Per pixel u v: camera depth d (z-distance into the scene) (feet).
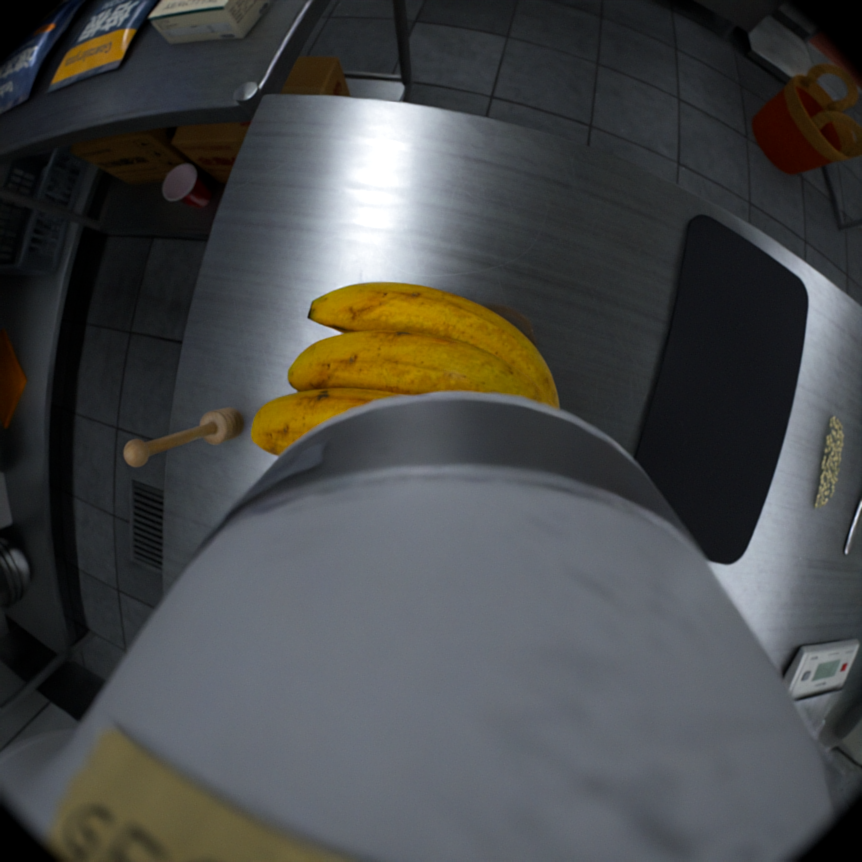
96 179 2.784
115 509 3.884
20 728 2.549
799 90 2.293
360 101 0.764
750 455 0.852
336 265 0.823
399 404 0.177
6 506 3.182
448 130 0.775
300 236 0.814
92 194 2.828
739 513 0.873
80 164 2.672
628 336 0.834
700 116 3.177
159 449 0.581
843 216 3.227
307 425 0.652
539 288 0.824
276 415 0.704
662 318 0.826
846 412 0.842
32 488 3.193
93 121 0.936
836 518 0.889
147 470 3.813
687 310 0.809
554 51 3.127
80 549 3.978
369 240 0.815
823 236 3.303
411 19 3.088
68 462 3.822
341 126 0.775
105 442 3.777
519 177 0.790
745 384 0.829
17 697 2.410
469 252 0.816
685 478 0.862
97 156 2.054
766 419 0.839
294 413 0.673
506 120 3.297
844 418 0.845
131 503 3.854
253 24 0.927
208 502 0.896
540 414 0.169
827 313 0.805
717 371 0.826
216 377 0.857
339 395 0.643
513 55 3.155
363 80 2.656
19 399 3.060
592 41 3.075
